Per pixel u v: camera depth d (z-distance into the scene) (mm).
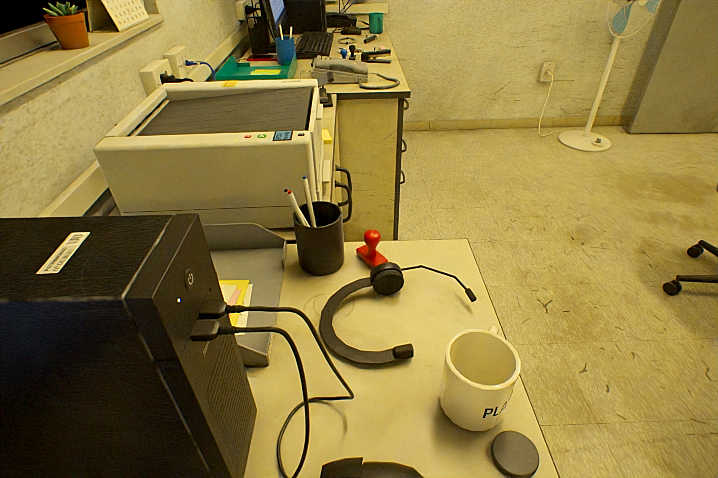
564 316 1594
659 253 1886
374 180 1689
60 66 760
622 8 2379
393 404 512
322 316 611
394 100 1496
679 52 2607
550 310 1620
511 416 497
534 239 1983
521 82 2866
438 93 2895
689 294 1677
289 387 533
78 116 824
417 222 2112
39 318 267
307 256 679
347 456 462
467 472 447
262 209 772
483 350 498
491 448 462
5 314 264
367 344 585
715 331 1525
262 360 551
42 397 319
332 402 515
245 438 450
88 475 396
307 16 2203
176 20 1306
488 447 468
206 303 337
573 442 1209
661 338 1504
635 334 1520
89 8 958
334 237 665
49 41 870
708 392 1330
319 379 541
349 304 647
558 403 1307
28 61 776
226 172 723
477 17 2616
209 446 366
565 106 2976
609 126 3054
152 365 297
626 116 3026
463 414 462
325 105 1345
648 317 1584
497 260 1865
